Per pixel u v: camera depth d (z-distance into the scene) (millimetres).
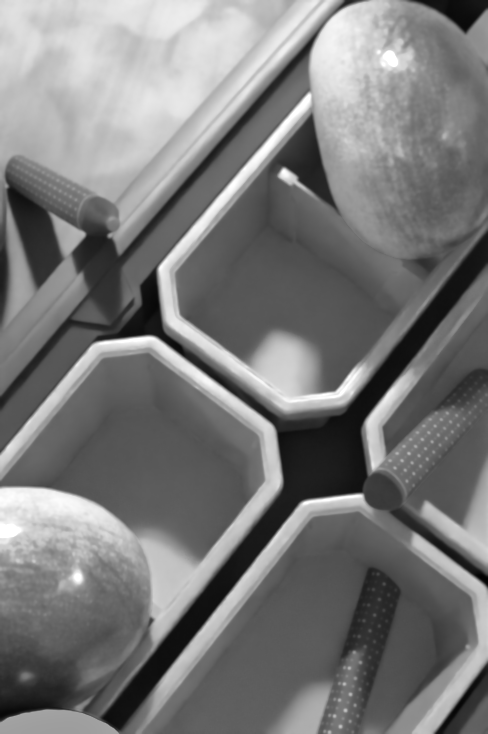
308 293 547
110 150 572
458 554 502
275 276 548
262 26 585
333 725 499
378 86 433
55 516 410
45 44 582
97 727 414
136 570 427
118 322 497
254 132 513
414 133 434
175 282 495
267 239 551
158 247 503
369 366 482
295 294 546
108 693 458
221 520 528
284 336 543
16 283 560
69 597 405
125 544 426
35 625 402
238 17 586
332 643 520
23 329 496
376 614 511
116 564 418
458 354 543
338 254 533
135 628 429
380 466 455
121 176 570
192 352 491
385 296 533
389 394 480
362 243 509
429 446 472
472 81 444
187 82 579
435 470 533
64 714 415
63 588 404
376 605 512
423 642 520
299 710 514
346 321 545
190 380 480
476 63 451
